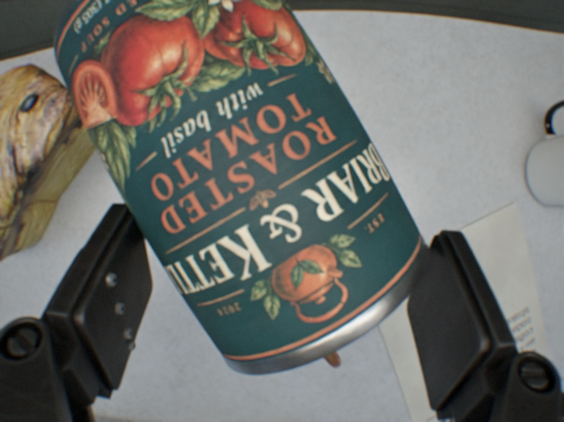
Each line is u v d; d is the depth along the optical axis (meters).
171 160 0.072
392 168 0.406
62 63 0.079
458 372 0.072
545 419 0.050
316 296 0.075
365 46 0.404
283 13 0.082
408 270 0.083
